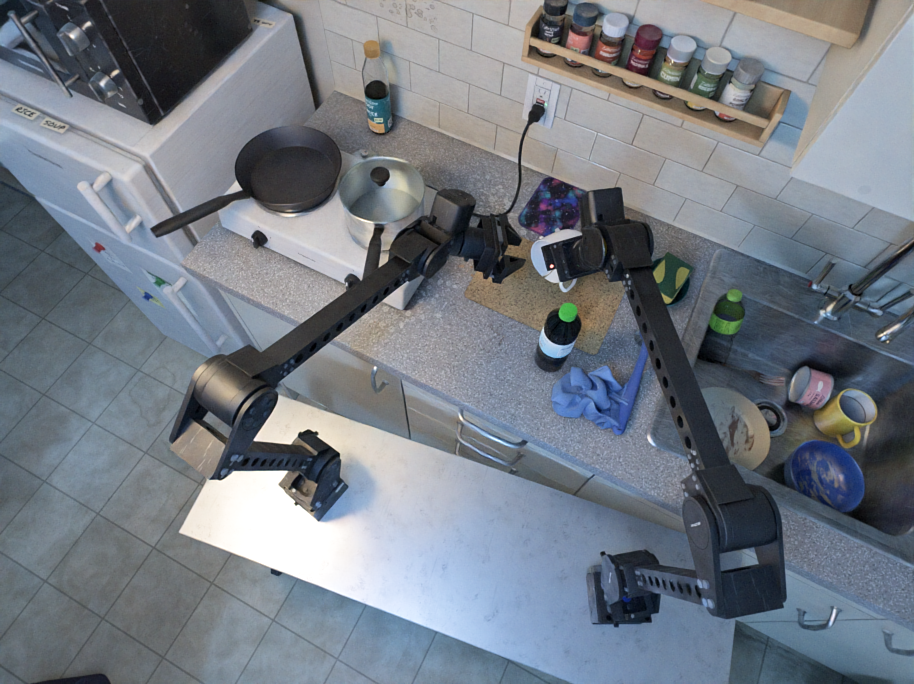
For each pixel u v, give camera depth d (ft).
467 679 5.557
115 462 6.388
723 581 2.086
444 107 4.468
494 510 3.865
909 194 2.258
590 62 3.337
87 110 3.741
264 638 5.662
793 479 3.827
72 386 6.770
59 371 6.849
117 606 5.750
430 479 3.945
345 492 3.889
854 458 4.139
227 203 3.742
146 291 5.569
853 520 3.384
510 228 3.523
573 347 3.847
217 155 4.151
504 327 3.899
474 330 3.882
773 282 4.117
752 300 4.068
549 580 3.680
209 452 2.283
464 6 3.678
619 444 3.556
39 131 3.665
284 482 3.576
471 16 3.714
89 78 3.521
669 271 3.945
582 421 3.616
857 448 4.173
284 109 4.620
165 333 6.829
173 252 4.214
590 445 3.548
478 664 5.616
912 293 3.577
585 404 3.557
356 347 3.800
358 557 3.708
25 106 3.812
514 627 3.553
